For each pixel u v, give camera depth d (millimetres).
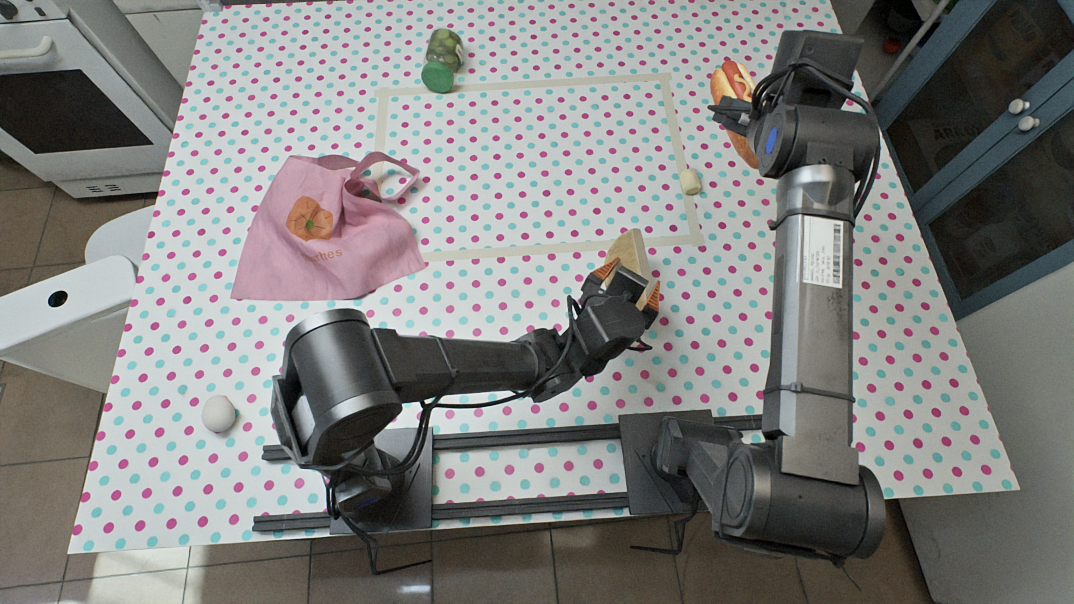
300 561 1460
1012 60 1419
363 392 369
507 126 1027
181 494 769
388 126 1027
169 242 929
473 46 1108
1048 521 1011
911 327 868
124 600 1424
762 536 349
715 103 703
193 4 1298
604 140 1014
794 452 345
